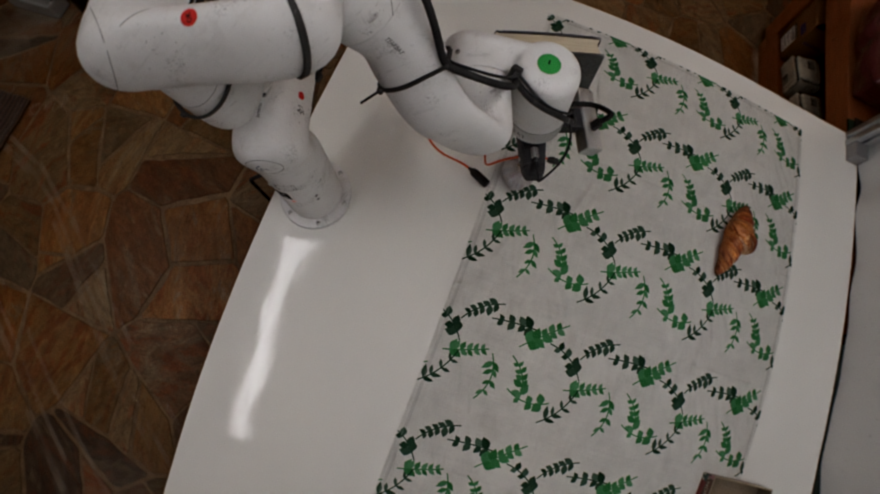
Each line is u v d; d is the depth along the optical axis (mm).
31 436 1460
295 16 281
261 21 277
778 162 881
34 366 1524
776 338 797
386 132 887
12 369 1520
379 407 778
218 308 1589
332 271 830
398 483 748
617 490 741
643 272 828
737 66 1827
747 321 805
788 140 894
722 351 794
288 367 792
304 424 771
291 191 697
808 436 750
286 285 824
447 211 853
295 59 311
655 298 817
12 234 1650
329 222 838
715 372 785
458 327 808
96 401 1501
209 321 1581
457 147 512
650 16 1873
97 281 1606
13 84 1829
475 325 808
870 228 806
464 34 512
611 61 926
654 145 884
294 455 758
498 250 837
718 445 753
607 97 906
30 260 1624
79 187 1698
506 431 768
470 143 499
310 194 729
